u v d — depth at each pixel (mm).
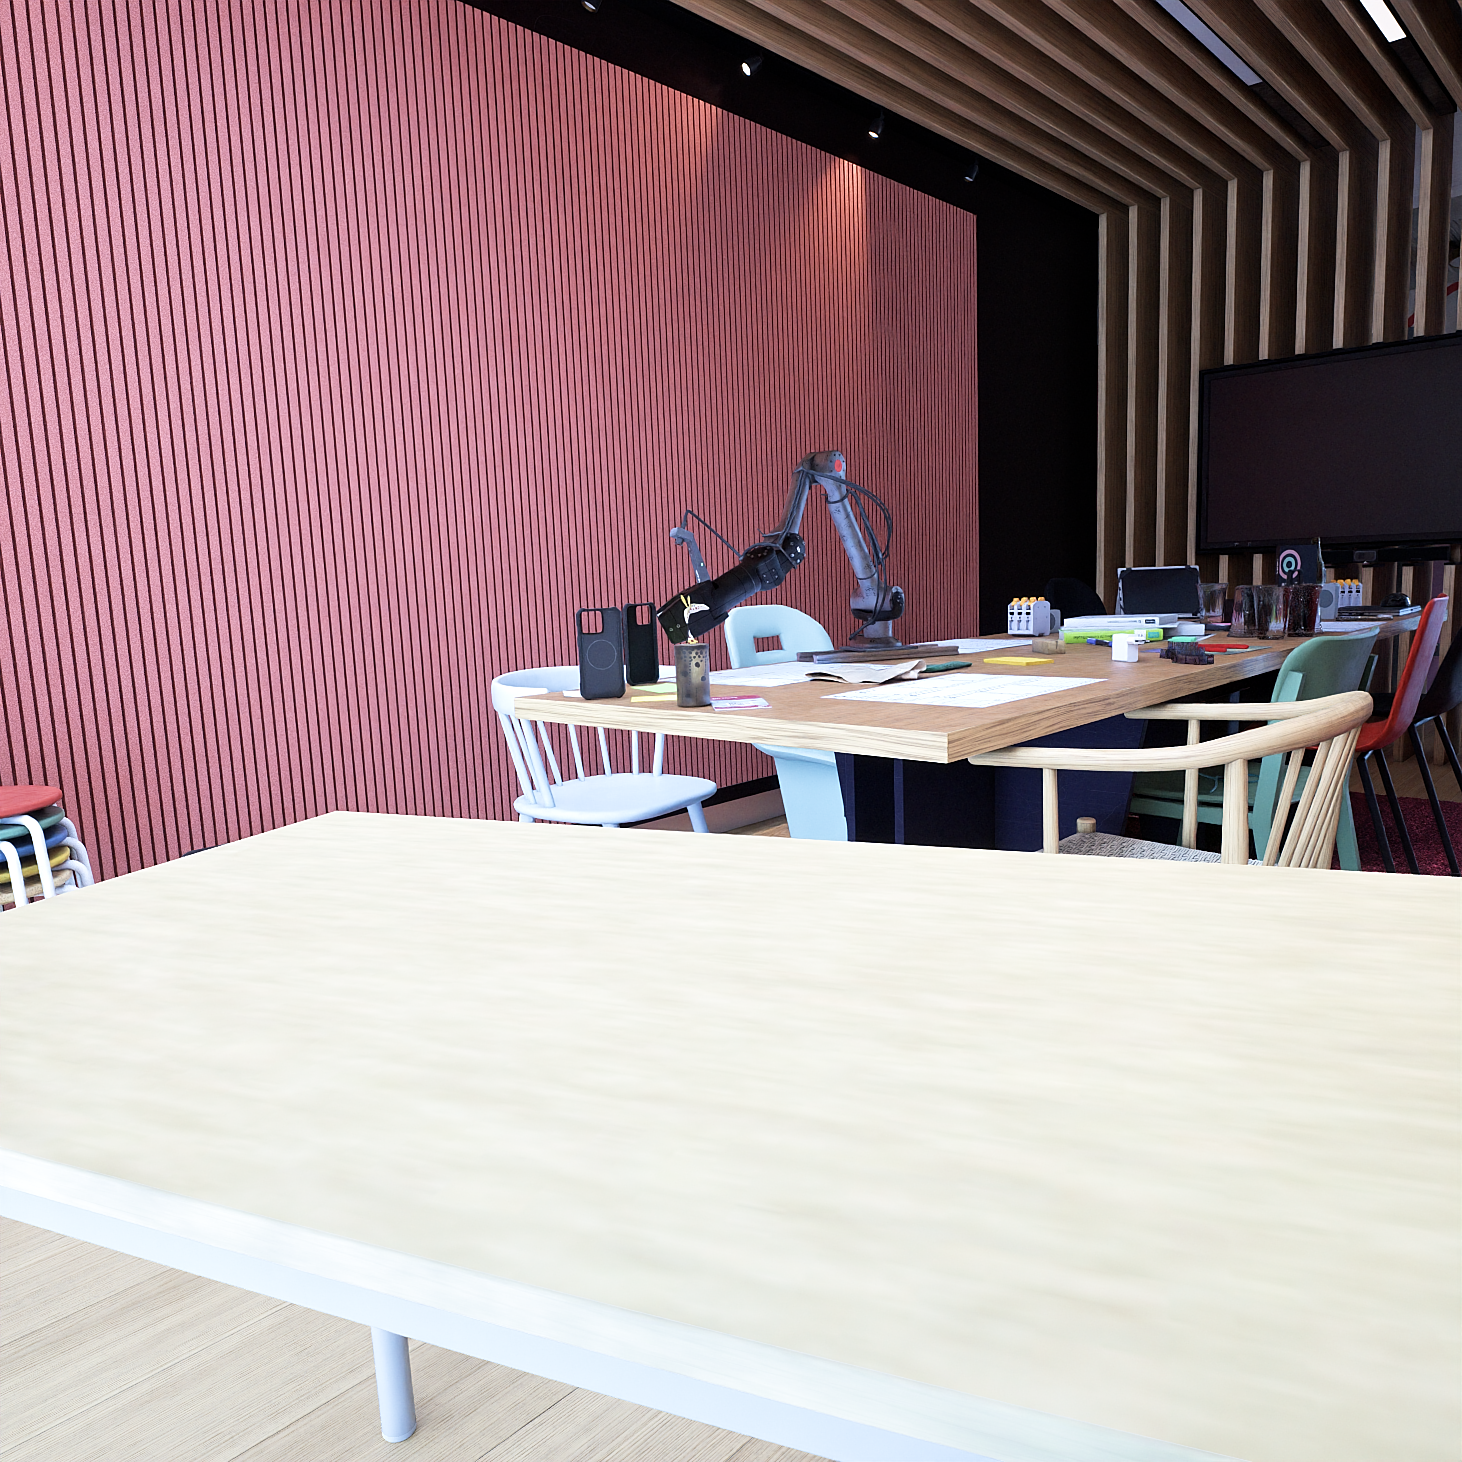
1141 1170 407
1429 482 4584
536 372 3121
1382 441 4683
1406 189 4787
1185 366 5462
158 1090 505
